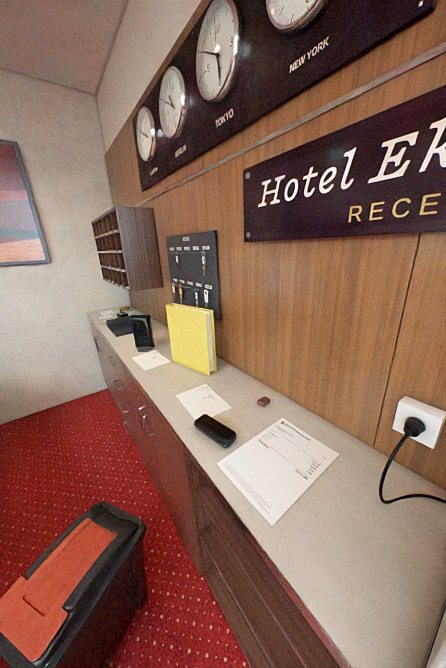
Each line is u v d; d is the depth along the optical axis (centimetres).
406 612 39.9
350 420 75.2
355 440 74.5
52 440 201.4
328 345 75.4
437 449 57.7
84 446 193.7
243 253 97.5
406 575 44.2
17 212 193.7
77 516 142.6
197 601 106.3
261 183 78.4
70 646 68.0
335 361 74.7
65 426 217.0
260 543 49.9
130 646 95.0
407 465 64.3
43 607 70.9
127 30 136.2
